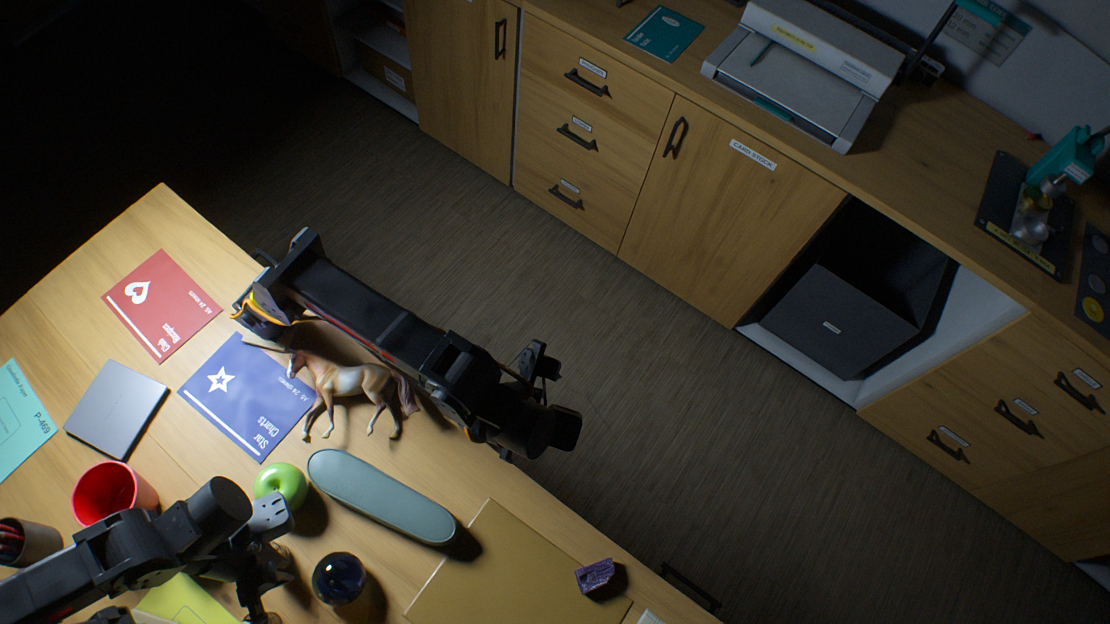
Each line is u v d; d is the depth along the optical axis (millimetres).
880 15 1531
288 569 834
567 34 1498
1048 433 1406
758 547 1764
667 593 866
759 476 1871
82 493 776
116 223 1085
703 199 1633
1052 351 1236
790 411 1988
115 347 967
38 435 877
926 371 1577
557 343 2033
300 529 862
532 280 2145
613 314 2107
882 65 1345
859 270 1980
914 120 1432
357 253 2134
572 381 1971
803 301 1789
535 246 2217
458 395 586
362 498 854
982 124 1462
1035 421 1411
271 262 1198
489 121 1993
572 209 2070
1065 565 1787
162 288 1026
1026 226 1247
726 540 1767
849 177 1308
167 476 877
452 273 2129
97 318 988
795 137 1352
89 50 2551
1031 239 1224
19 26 2394
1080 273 1246
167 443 901
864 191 1292
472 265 2153
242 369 969
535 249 2210
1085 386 1231
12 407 892
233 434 917
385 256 2139
